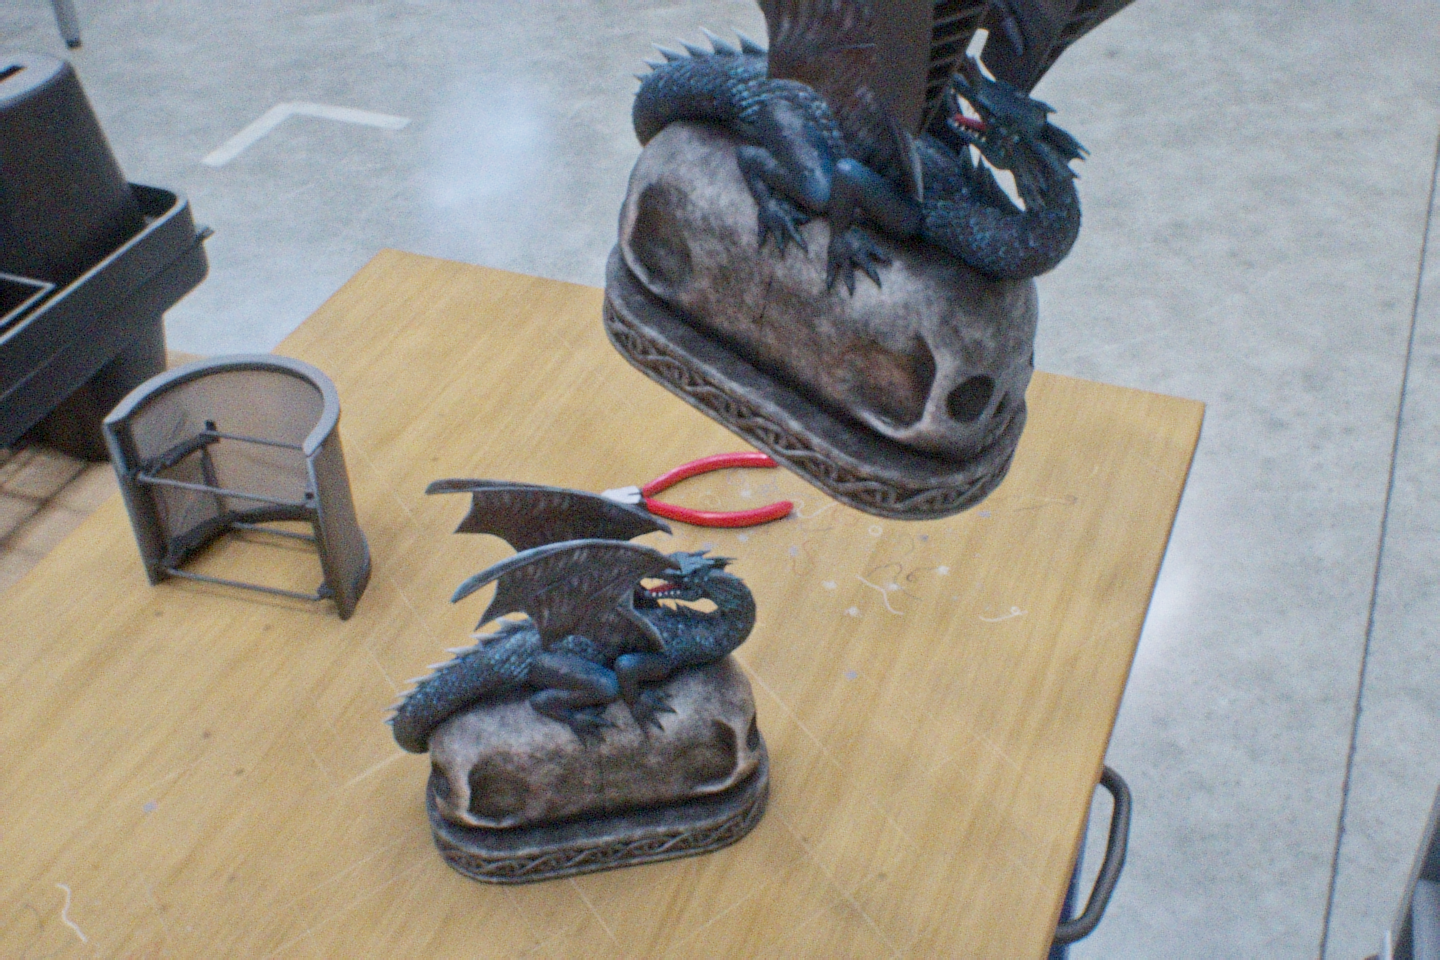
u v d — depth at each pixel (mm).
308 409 940
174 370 922
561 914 764
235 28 3543
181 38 3508
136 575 961
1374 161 2939
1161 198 2853
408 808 817
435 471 1032
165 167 3042
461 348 1141
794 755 838
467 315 1174
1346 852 1739
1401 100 3127
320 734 858
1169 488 999
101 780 837
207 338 2581
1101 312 2573
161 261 1239
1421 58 3271
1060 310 2581
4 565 1213
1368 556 2107
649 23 3506
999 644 897
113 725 867
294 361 926
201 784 833
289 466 975
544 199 2908
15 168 1146
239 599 942
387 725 862
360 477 1029
